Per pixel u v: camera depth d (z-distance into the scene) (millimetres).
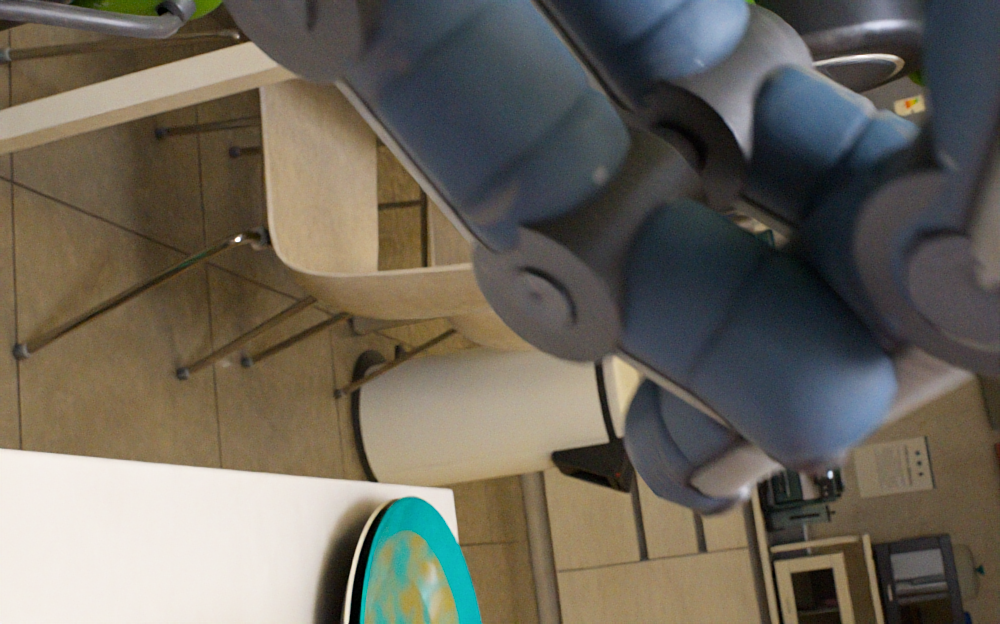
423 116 95
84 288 1932
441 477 2980
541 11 112
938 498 4564
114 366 1978
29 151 1847
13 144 1589
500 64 94
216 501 474
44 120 1553
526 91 94
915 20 472
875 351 94
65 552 374
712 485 129
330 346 2905
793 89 109
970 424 4579
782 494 4286
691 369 97
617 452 2824
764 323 94
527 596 4247
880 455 4651
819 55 471
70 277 1899
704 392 98
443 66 93
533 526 4414
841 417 94
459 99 94
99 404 1915
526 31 96
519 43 95
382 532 573
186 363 2213
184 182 2329
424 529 641
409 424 2920
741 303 95
